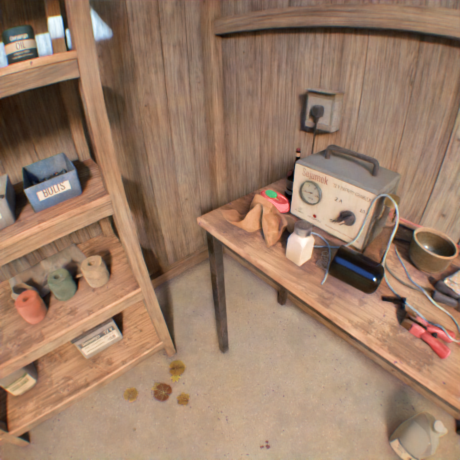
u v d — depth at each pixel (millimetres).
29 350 641
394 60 593
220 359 1164
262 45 907
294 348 1196
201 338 1259
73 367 944
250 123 1157
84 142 858
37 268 922
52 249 1023
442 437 745
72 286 806
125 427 888
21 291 817
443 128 575
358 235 588
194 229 1588
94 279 826
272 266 593
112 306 810
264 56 927
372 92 692
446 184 630
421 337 403
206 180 1479
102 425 883
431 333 405
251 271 1606
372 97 699
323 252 626
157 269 1521
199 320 1349
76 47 427
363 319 462
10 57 404
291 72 876
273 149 1122
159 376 1089
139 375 1088
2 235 512
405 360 382
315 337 1238
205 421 928
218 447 841
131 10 791
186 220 1511
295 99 921
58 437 809
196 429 900
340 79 751
